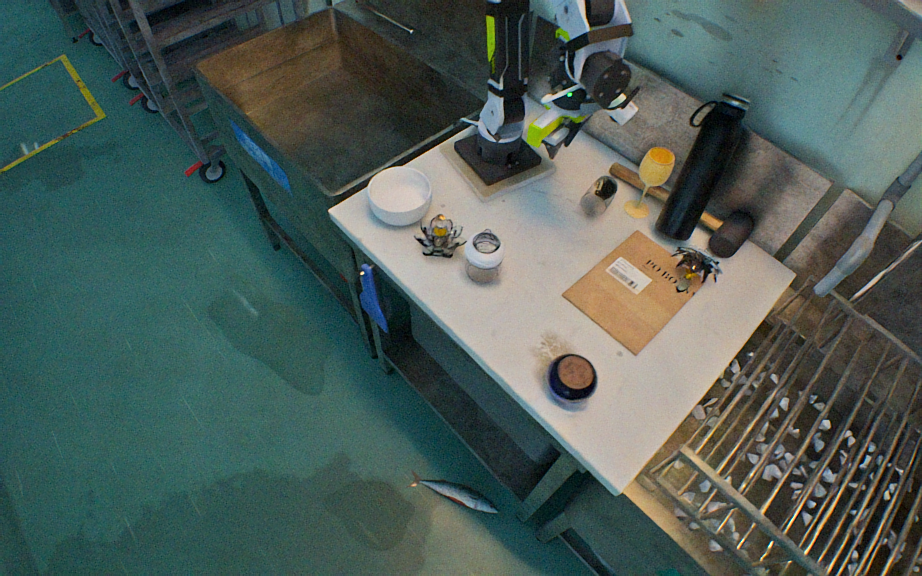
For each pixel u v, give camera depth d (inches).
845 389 33.81
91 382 65.89
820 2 27.26
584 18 23.89
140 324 71.23
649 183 36.75
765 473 32.90
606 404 31.14
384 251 37.78
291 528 56.36
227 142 58.36
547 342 33.52
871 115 28.66
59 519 55.52
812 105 31.41
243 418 63.67
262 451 61.34
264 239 80.36
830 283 28.63
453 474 60.13
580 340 33.67
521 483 52.08
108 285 75.05
